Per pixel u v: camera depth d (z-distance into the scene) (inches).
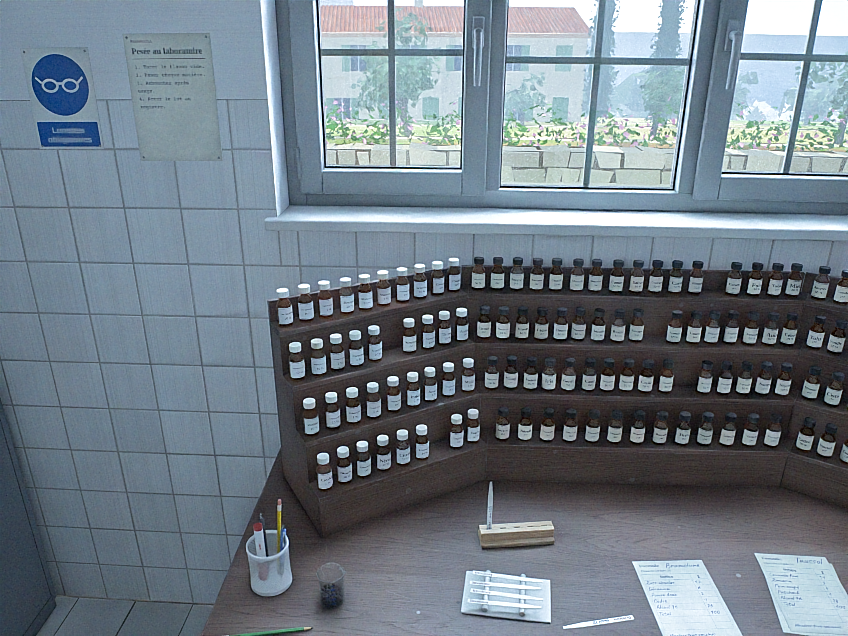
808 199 68.96
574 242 67.87
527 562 55.95
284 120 69.44
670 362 63.99
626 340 66.44
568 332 67.76
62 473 82.40
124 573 88.26
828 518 60.75
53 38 62.68
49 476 82.70
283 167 70.39
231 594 52.61
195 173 67.07
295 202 72.75
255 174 66.81
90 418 79.03
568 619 50.45
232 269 70.86
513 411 66.00
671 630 49.40
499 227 66.65
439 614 50.92
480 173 69.70
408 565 55.63
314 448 58.17
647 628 49.62
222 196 67.84
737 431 65.63
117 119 65.36
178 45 62.34
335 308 62.71
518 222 66.78
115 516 84.58
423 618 50.56
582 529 59.66
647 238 67.32
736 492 64.35
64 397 78.08
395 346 64.66
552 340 66.41
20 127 66.10
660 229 65.90
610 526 60.01
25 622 81.59
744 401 64.15
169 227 69.39
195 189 67.70
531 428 64.48
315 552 56.98
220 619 50.33
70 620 86.68
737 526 59.89
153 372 76.15
